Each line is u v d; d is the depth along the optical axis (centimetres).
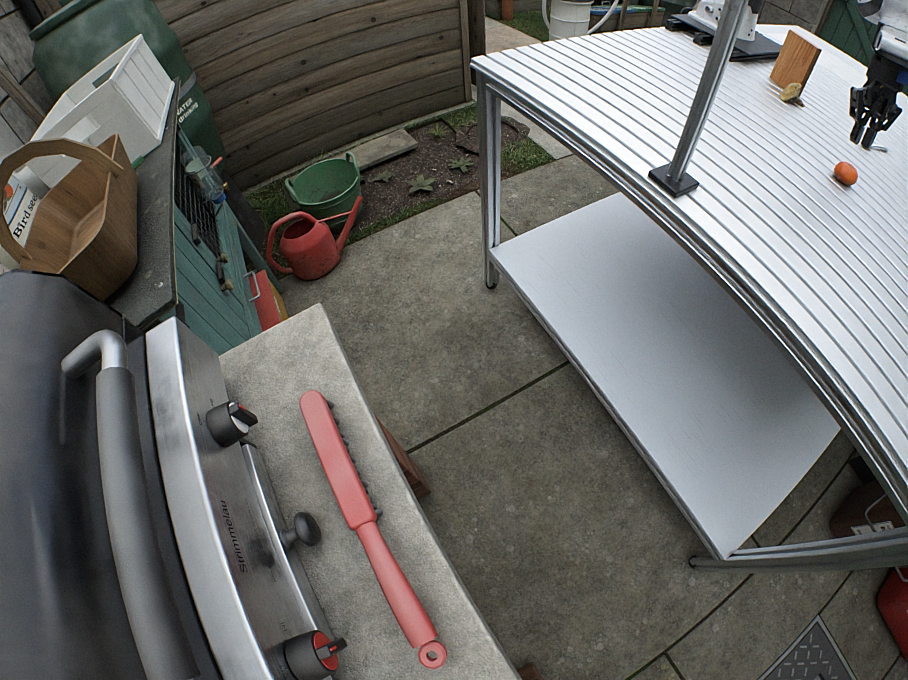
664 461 95.1
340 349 44.4
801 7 179.9
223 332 68.7
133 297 41.7
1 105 56.4
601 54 79.3
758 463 92.4
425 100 207.2
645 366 108.4
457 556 107.3
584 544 107.1
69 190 47.5
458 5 167.8
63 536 14.2
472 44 205.9
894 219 52.9
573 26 200.8
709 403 101.8
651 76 73.7
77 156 35.8
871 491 91.2
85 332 23.6
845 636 80.9
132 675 12.9
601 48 82.2
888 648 74.4
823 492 106.4
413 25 167.0
